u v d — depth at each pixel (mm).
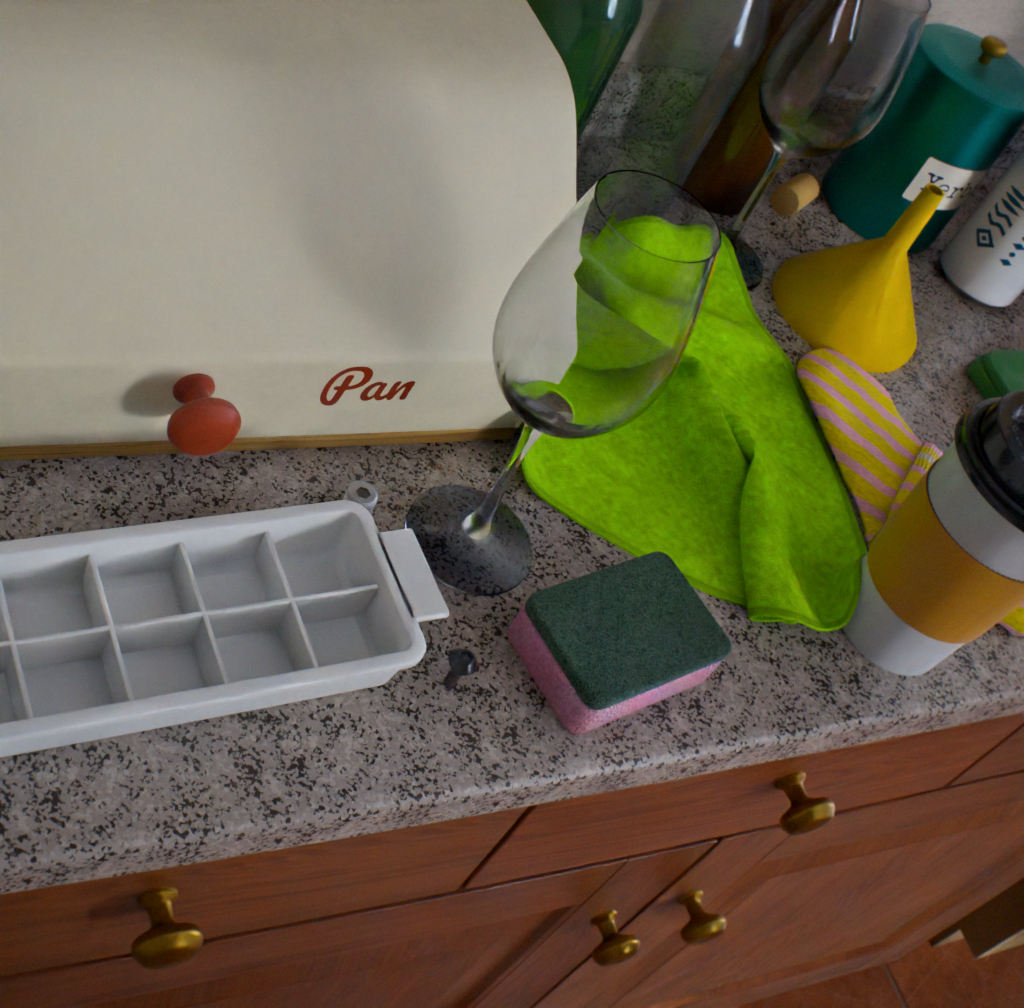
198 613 593
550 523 733
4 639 565
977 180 999
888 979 1591
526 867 784
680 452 798
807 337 920
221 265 624
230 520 624
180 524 614
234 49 630
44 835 532
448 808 610
